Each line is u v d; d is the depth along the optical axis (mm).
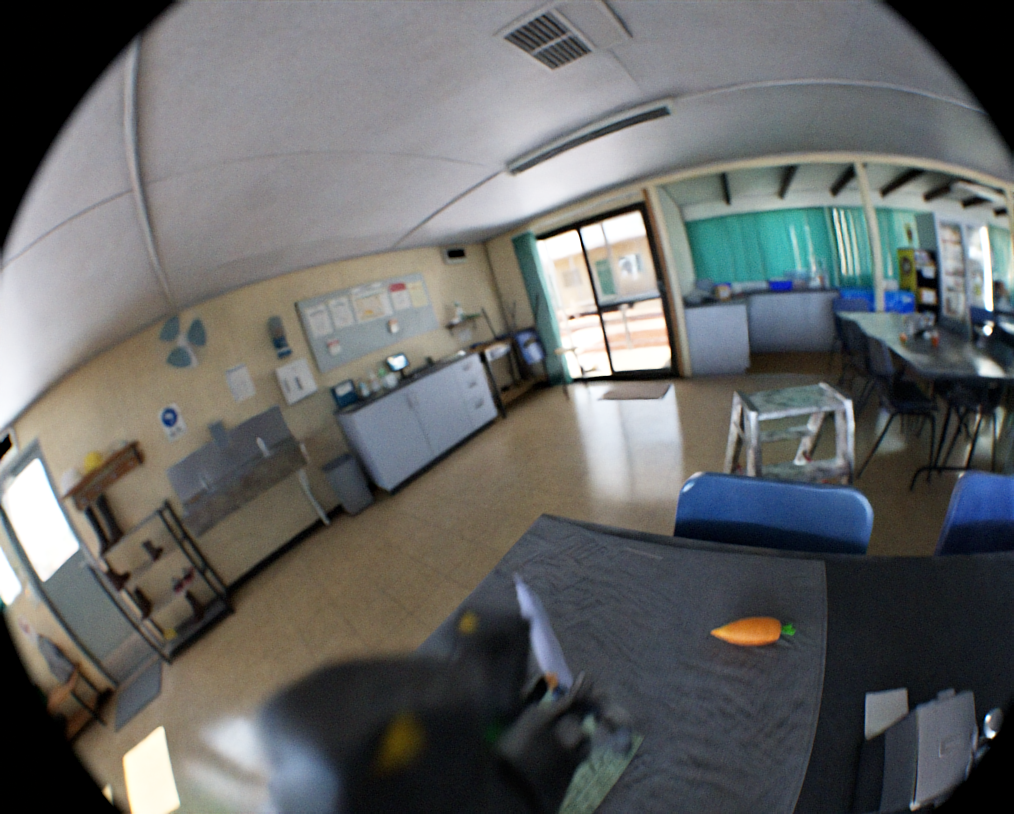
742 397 996
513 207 2907
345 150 1014
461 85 834
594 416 3206
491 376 3678
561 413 3536
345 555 2075
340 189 1362
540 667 427
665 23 476
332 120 754
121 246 468
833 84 481
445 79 764
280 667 1142
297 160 894
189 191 585
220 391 1828
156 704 601
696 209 3668
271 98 453
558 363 4226
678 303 3132
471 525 2087
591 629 471
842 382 2128
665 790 201
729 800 155
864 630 249
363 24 335
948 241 1102
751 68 642
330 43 355
